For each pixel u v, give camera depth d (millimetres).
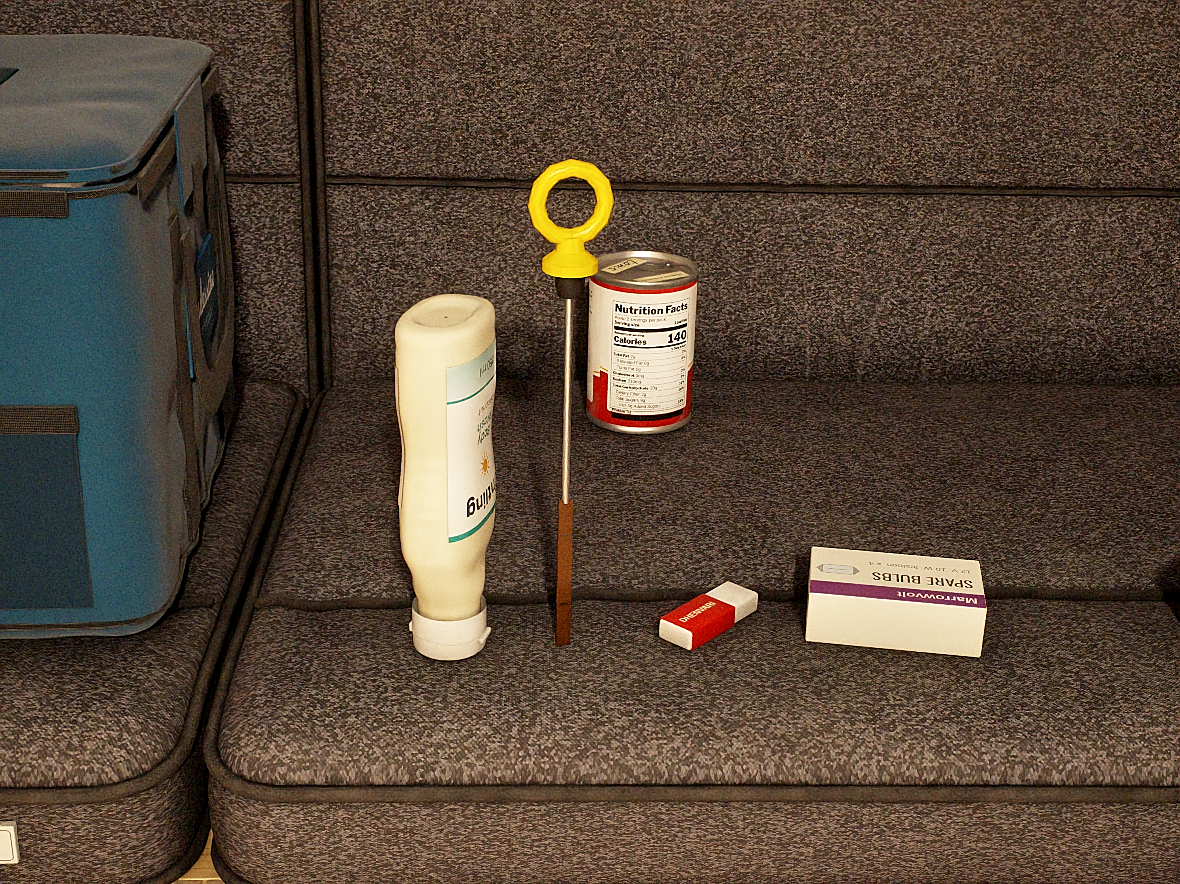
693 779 797
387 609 916
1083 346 1285
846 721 814
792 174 1235
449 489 793
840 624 864
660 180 1235
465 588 829
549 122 1211
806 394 1218
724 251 1250
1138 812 808
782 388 1231
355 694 820
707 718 812
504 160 1224
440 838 798
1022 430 1146
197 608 910
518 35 1188
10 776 783
